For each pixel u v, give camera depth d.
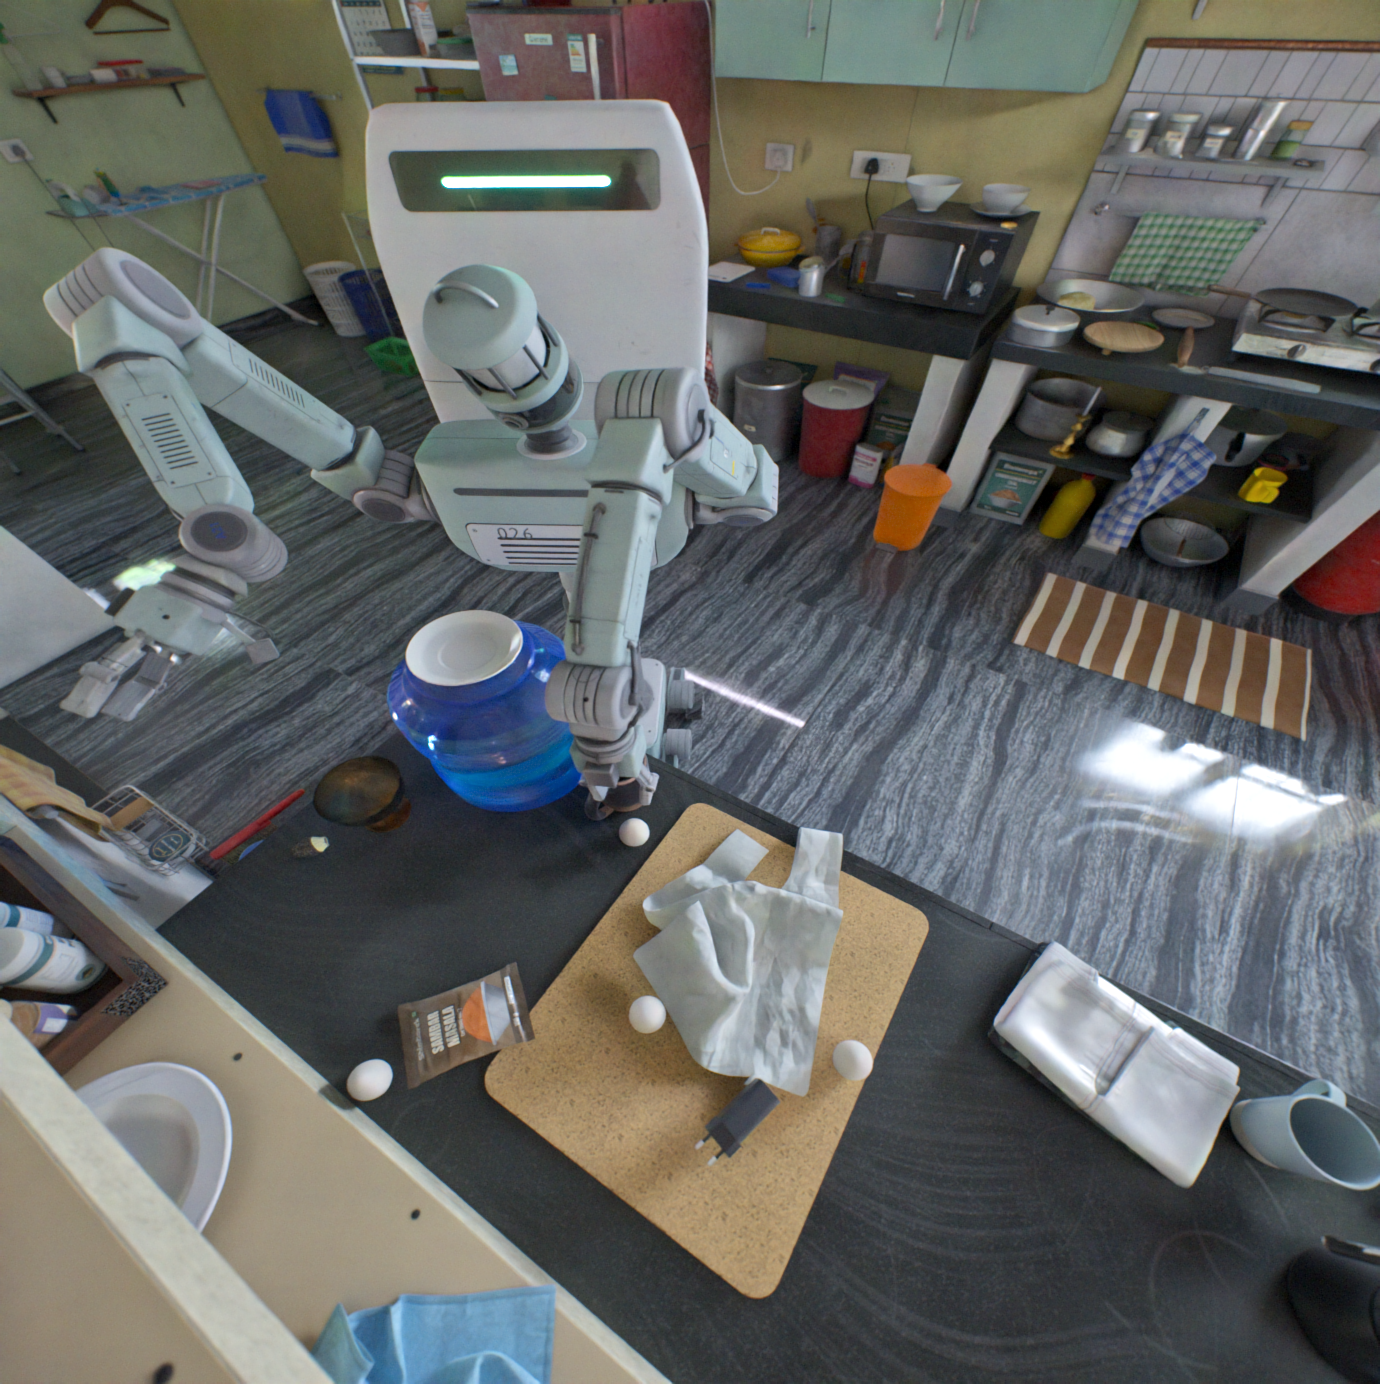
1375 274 1.873
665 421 0.583
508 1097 0.675
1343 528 1.944
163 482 0.598
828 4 1.822
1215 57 1.722
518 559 1.016
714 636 2.239
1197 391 1.846
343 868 0.855
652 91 2.085
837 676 2.106
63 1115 0.377
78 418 3.429
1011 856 1.672
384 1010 0.737
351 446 0.880
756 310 2.405
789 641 2.217
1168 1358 0.545
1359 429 2.015
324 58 3.073
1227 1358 0.544
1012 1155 0.639
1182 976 1.469
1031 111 1.984
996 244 1.968
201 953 0.783
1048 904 1.586
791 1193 0.618
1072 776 1.834
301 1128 0.624
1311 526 1.982
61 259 3.382
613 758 0.643
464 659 0.739
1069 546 2.554
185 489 0.602
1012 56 1.716
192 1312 0.305
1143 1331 0.556
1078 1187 0.622
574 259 0.805
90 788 1.855
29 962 0.637
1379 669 2.091
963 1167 0.633
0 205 3.122
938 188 2.012
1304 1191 0.617
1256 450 2.143
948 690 2.057
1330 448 2.150
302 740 1.960
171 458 0.603
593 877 0.842
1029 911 1.575
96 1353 0.292
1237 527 2.581
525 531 0.956
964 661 2.142
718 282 2.430
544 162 0.729
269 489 2.925
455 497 0.911
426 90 2.792
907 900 0.815
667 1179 0.627
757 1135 0.649
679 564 2.513
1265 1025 1.399
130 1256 0.314
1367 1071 1.339
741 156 2.485
